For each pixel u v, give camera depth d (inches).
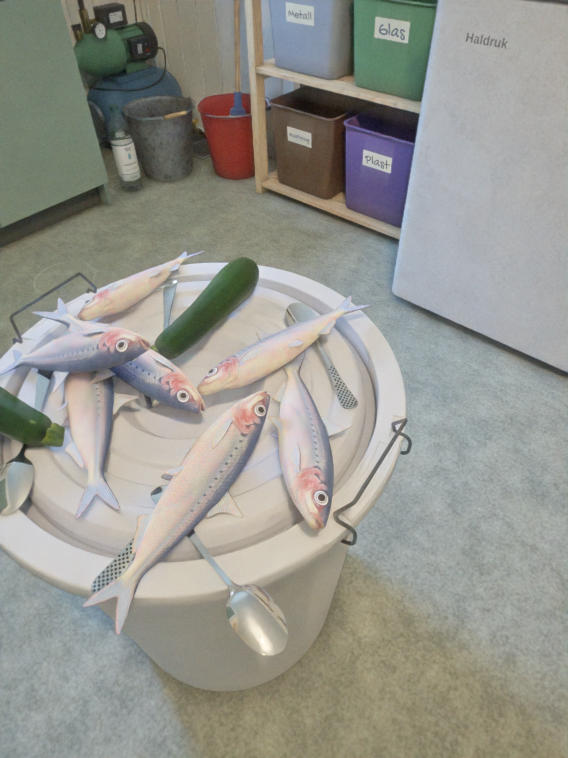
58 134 69.13
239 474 20.29
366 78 61.94
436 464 46.31
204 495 18.34
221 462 18.74
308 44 64.32
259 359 22.57
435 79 44.39
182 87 98.48
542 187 43.55
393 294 63.88
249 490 19.68
